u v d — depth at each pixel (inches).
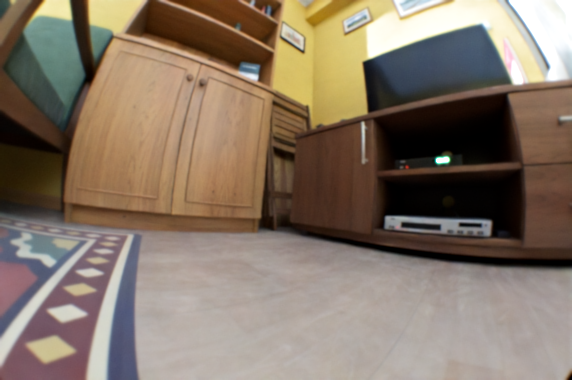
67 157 17.38
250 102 32.56
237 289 10.87
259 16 36.29
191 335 5.67
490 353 2.70
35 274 3.91
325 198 30.33
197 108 26.27
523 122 9.10
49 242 7.69
